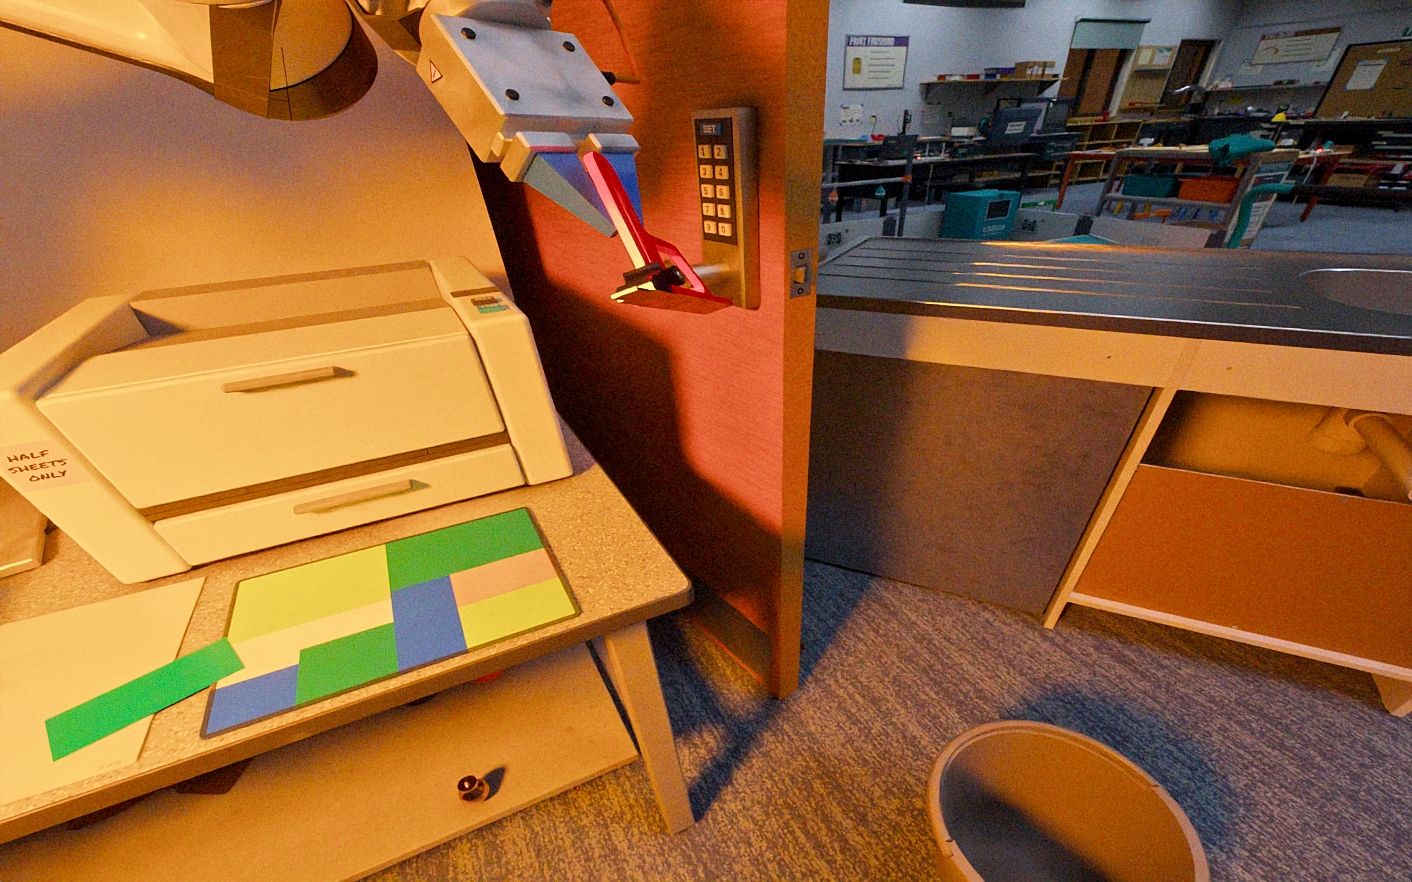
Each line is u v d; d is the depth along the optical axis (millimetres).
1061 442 1052
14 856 766
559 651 1032
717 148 551
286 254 819
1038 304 927
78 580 573
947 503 1237
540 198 944
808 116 521
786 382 686
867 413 1179
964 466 1164
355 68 366
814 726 1118
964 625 1323
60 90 649
